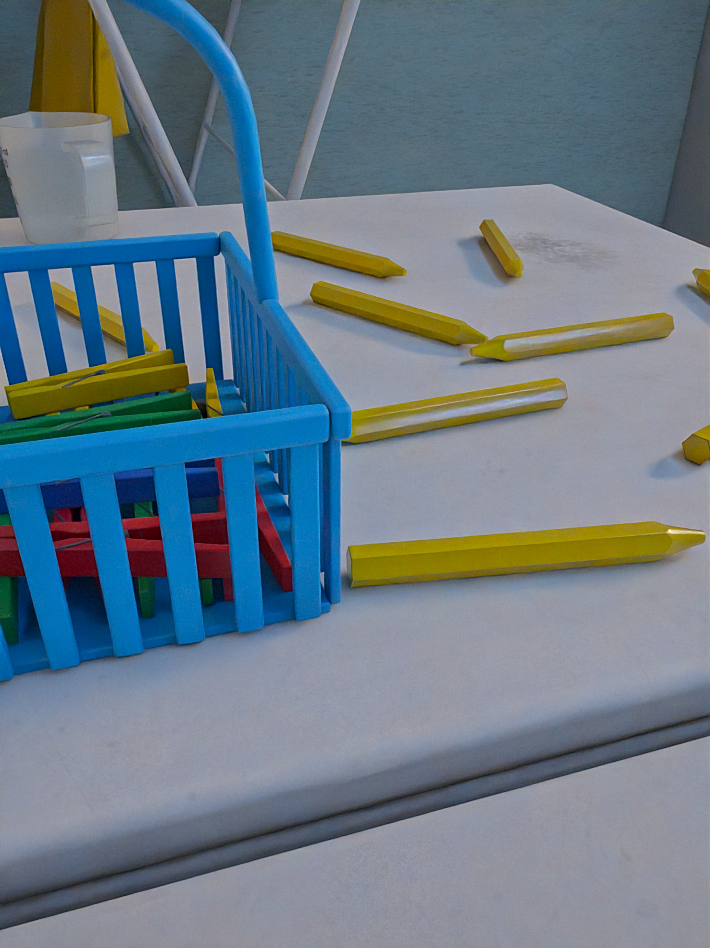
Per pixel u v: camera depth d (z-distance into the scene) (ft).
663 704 0.728
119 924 0.531
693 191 5.127
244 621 0.753
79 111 2.746
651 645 0.759
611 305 1.572
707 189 5.007
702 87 4.920
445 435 1.113
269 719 0.680
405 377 1.277
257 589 0.737
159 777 0.630
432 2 4.321
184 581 0.708
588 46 4.690
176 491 0.659
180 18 0.728
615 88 4.869
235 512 0.687
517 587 0.832
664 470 1.035
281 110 4.375
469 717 0.684
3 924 0.615
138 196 4.385
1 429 0.951
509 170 4.938
